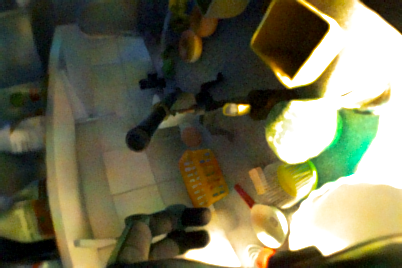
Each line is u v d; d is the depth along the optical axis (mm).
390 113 163
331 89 228
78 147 577
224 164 513
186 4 496
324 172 261
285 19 208
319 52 159
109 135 632
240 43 365
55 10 786
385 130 172
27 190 364
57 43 446
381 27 146
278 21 209
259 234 384
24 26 443
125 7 984
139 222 88
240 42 364
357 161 211
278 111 228
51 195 264
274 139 243
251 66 355
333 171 247
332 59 195
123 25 1022
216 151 537
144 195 566
